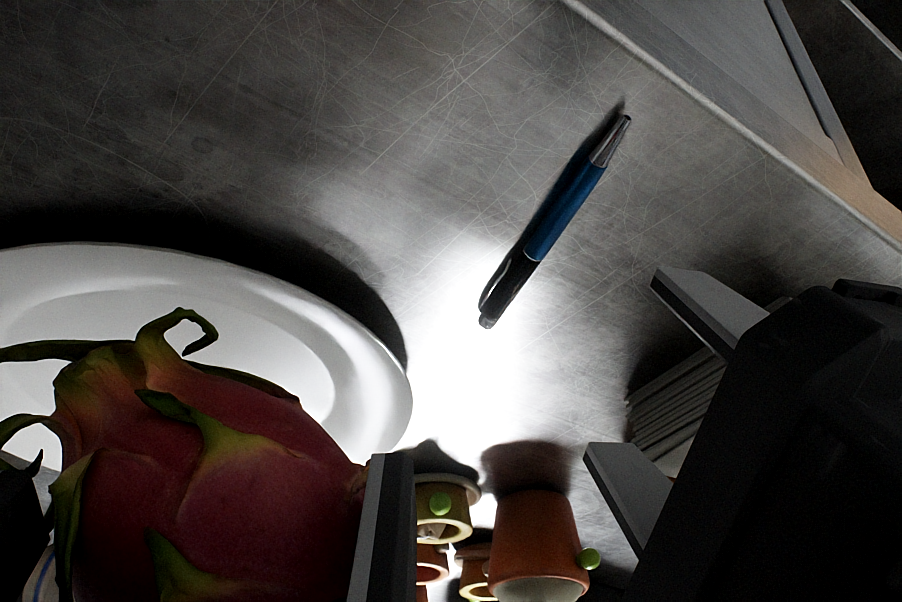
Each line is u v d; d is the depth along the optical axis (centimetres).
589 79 27.0
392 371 39.9
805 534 16.3
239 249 34.2
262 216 32.5
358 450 48.0
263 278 33.2
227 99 27.5
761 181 31.2
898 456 15.1
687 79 27.7
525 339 40.5
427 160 30.0
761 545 17.4
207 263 32.4
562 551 52.9
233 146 29.3
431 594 78.8
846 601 15.2
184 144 29.2
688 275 24.3
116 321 37.7
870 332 16.5
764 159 30.2
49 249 31.5
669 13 31.9
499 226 33.2
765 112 31.9
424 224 33.0
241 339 39.1
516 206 32.2
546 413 47.2
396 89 27.3
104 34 25.3
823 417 16.4
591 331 39.9
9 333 38.4
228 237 33.6
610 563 71.3
